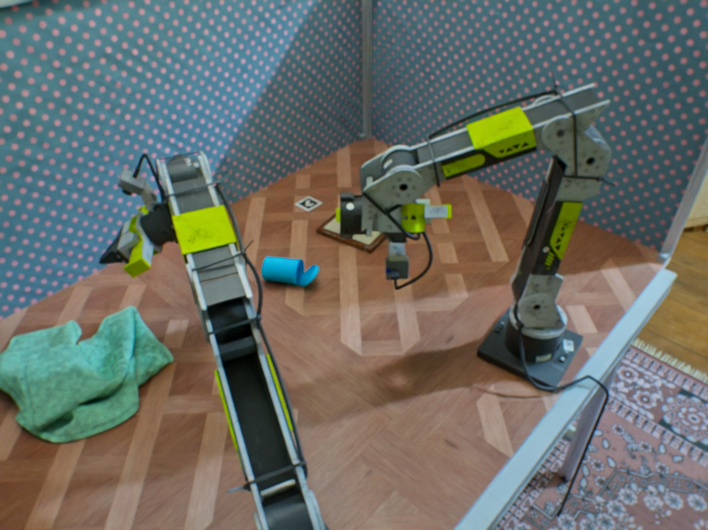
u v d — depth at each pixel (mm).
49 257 1113
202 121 1243
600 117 1178
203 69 1191
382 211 774
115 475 830
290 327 1064
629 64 1091
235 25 1203
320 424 893
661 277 1163
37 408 881
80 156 1074
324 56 1431
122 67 1062
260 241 1282
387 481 815
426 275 1177
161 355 993
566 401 923
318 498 796
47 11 931
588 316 1073
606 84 1138
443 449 854
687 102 1052
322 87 1471
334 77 1488
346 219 799
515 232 1292
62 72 987
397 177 750
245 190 1423
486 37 1272
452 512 777
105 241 1190
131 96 1099
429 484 810
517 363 965
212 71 1209
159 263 1225
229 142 1322
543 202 837
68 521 777
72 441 877
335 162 1568
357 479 818
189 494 805
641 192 1193
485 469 827
